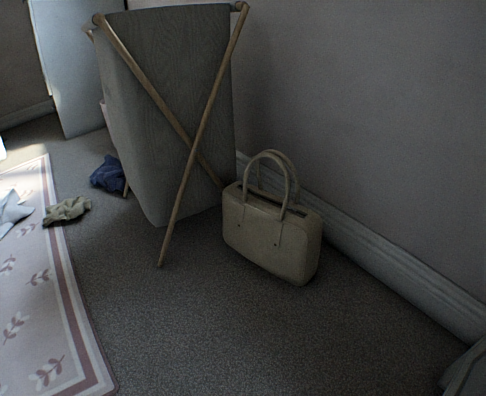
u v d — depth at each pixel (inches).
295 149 32.93
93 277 29.80
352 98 23.84
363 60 21.24
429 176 20.44
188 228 36.57
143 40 19.56
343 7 20.27
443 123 17.83
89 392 19.07
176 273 30.49
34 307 25.62
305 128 30.26
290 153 33.93
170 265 31.45
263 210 26.62
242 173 43.69
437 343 21.46
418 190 21.77
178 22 20.16
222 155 29.76
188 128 26.03
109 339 23.63
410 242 24.20
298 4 23.68
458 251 20.10
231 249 33.35
